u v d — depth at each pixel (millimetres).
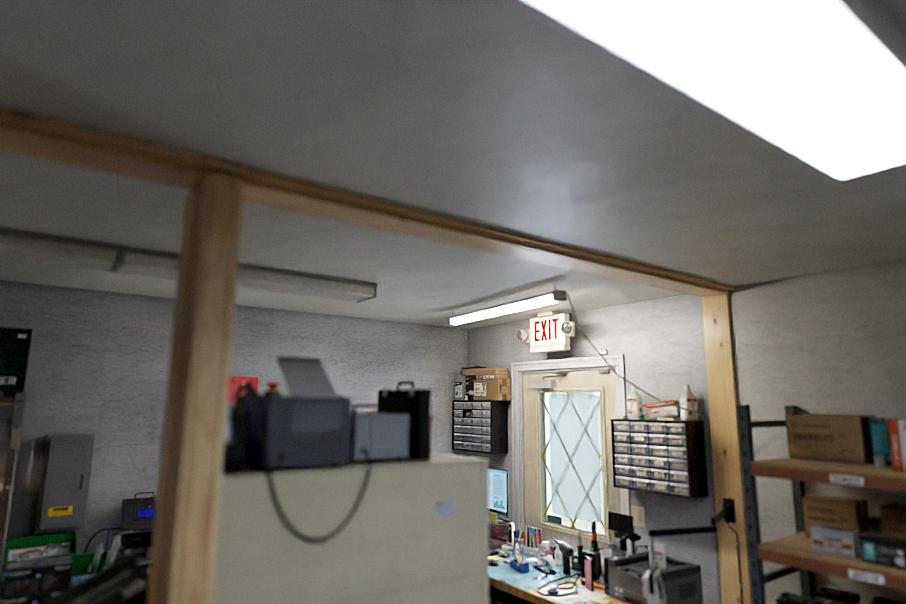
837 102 1126
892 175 1616
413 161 1549
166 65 1115
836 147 1321
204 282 1487
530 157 1518
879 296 2595
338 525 1683
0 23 995
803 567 2274
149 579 1531
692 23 896
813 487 2723
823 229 2114
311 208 1817
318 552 1637
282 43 1044
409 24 989
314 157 1529
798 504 2726
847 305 2693
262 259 2628
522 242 2245
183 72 1139
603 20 891
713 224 2066
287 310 4082
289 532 1596
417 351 4692
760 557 2407
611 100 1230
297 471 1644
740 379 3059
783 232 2154
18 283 3182
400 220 1929
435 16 968
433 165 1574
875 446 2361
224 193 1547
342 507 1698
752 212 1935
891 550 2096
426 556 1844
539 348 4063
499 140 1421
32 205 1924
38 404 3162
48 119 1328
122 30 1011
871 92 1089
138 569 1690
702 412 3209
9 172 1646
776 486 2855
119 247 2411
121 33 1019
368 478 1761
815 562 2242
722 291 3108
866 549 2163
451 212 1960
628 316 3683
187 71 1135
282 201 1756
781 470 2379
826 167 1432
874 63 997
